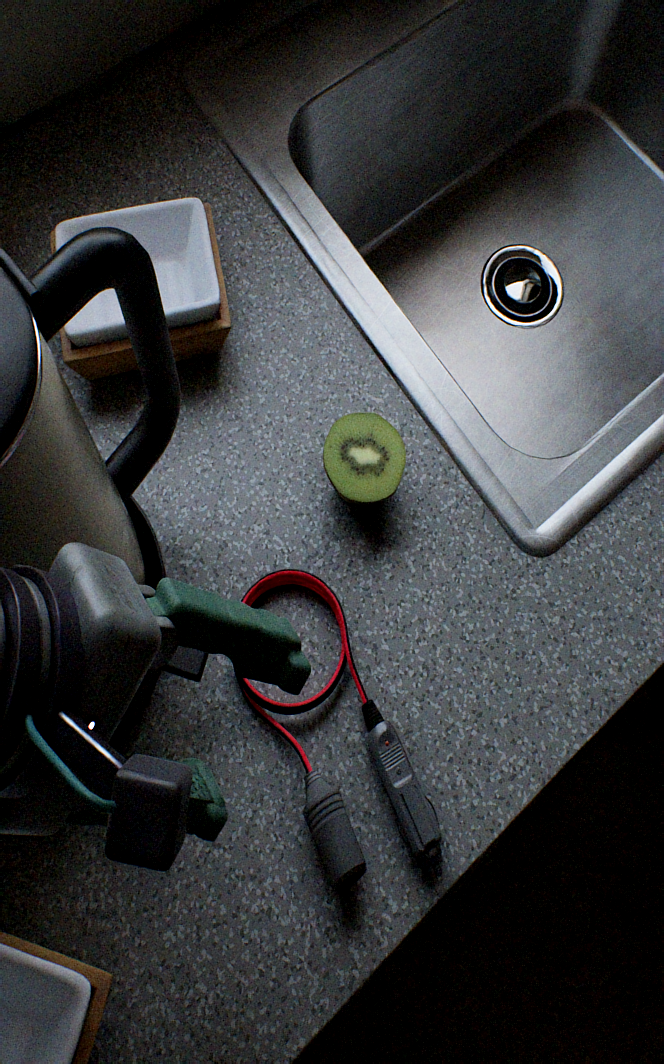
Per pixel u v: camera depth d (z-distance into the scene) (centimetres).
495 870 142.2
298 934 50.7
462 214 96.6
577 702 56.8
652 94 97.2
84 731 31.5
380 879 52.0
